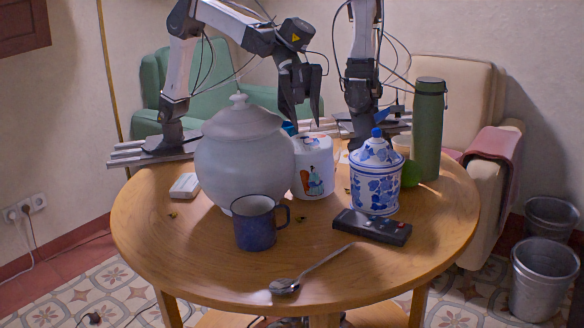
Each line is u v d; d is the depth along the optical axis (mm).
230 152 821
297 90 906
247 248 787
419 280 694
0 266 1827
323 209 922
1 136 1734
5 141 1756
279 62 927
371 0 1045
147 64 2214
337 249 784
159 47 2362
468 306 1591
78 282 1859
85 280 1874
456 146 1837
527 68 1766
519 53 1765
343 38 2332
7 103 1726
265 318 1445
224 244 819
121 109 2258
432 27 1992
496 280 1712
